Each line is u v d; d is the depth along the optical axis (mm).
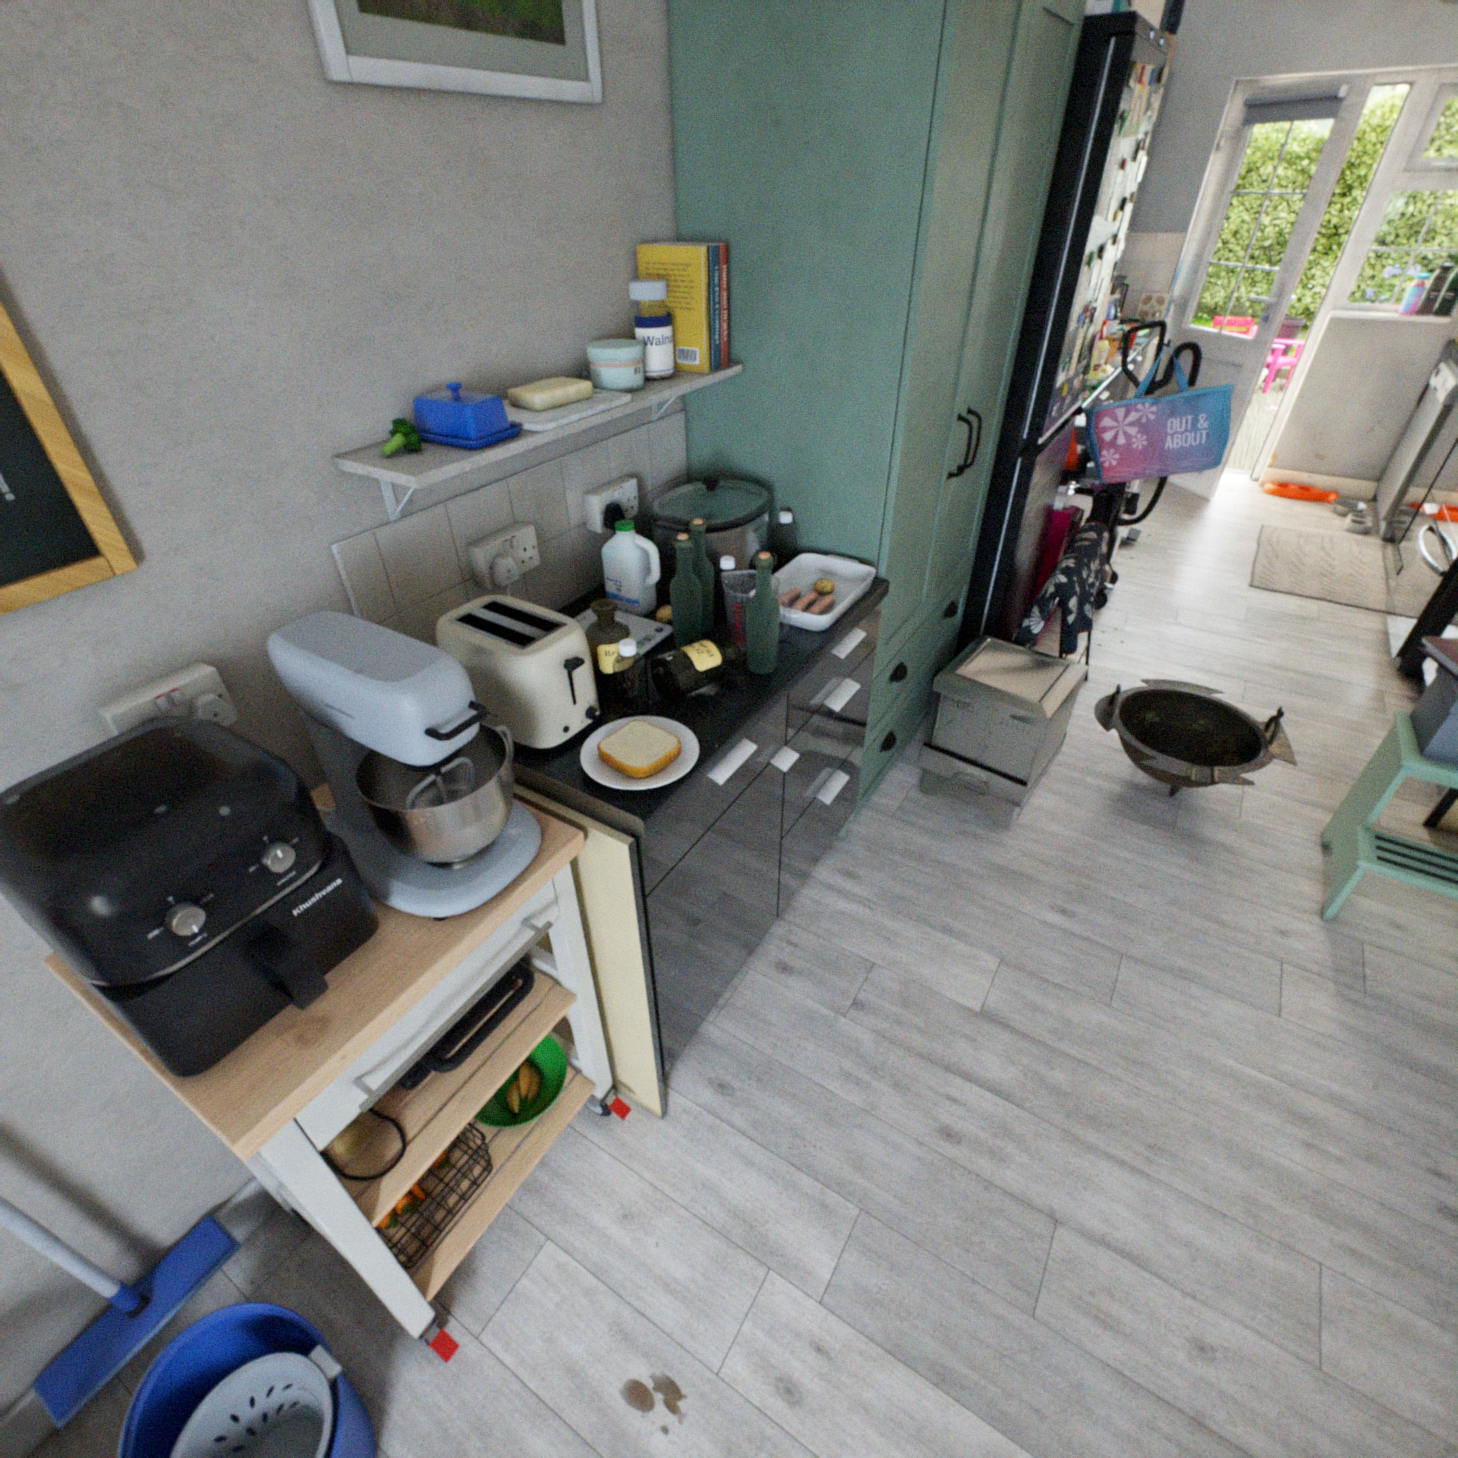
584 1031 1451
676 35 1463
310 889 878
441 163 1172
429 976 976
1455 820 2346
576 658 1225
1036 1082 1745
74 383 885
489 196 1259
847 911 2158
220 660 1126
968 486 2261
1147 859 2304
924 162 1354
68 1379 1213
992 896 2195
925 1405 1291
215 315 982
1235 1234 1491
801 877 2017
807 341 1634
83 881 702
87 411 903
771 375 1718
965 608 2764
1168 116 4333
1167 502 4766
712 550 1645
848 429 1686
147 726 889
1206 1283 1426
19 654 921
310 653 942
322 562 1213
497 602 1333
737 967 1799
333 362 1128
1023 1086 1738
